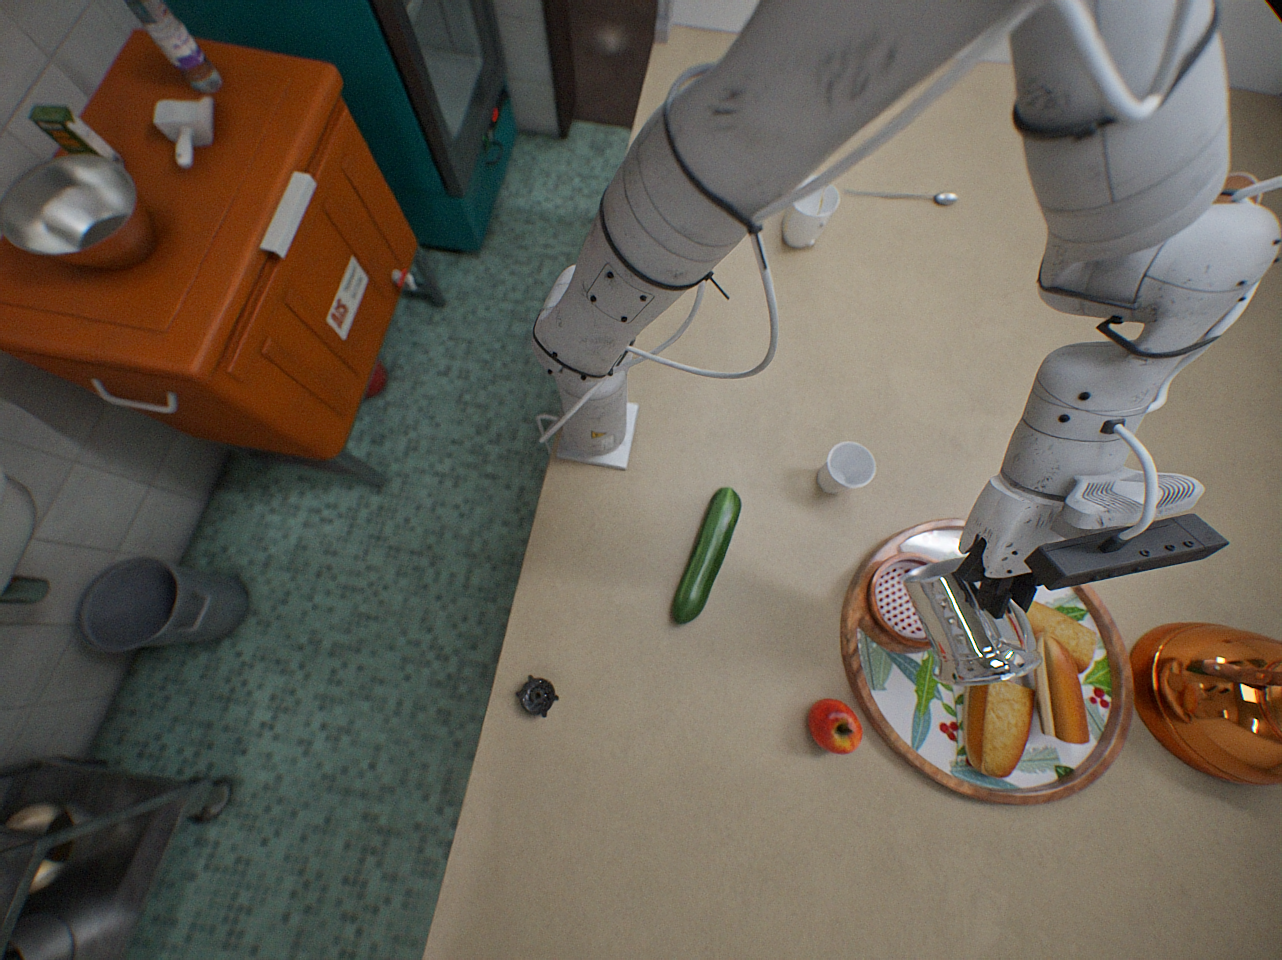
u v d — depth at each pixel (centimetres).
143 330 96.2
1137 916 64.7
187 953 135.5
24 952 113.3
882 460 81.4
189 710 151.4
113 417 137.3
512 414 178.5
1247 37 95.5
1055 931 64.2
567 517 78.7
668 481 80.4
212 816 138.6
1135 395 37.0
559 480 80.4
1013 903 64.9
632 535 77.9
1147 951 63.7
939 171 98.1
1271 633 74.2
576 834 66.7
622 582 75.9
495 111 183.0
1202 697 64.8
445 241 190.0
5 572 90.7
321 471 165.4
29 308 97.3
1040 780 67.7
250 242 102.3
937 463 81.3
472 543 165.5
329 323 127.8
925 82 104.5
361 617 158.8
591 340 45.8
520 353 185.3
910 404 84.3
